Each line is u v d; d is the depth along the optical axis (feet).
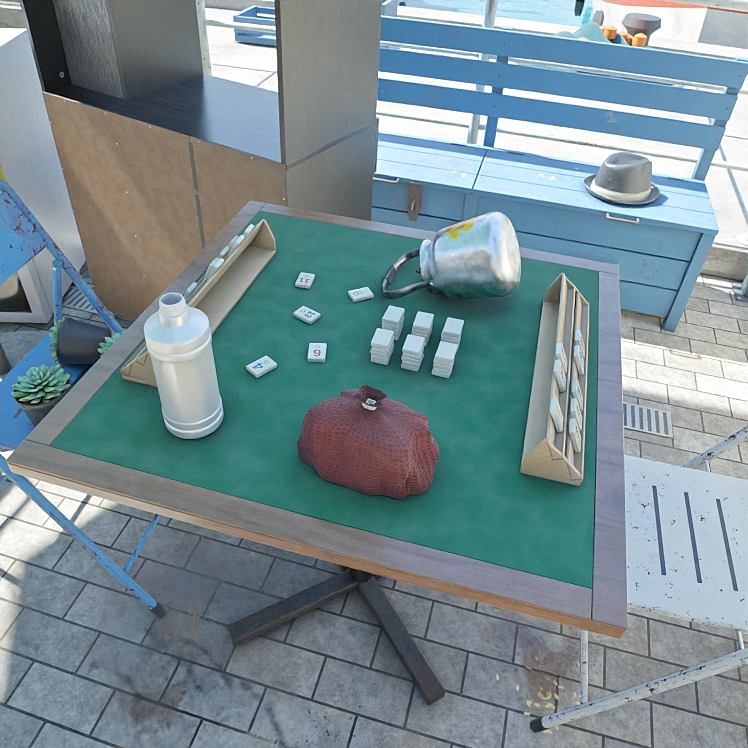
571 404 2.938
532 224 7.438
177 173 5.480
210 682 4.418
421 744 4.176
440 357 3.212
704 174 7.756
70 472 2.716
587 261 4.225
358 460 2.592
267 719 4.252
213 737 4.150
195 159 5.271
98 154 5.921
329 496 2.690
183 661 4.519
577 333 3.343
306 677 4.477
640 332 7.734
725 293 8.489
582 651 4.233
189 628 4.706
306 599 4.787
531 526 2.618
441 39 7.558
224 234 4.281
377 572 2.497
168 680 4.413
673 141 7.564
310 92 4.716
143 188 5.836
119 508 5.481
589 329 3.660
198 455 2.826
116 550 5.170
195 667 4.491
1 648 4.514
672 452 6.259
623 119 7.566
